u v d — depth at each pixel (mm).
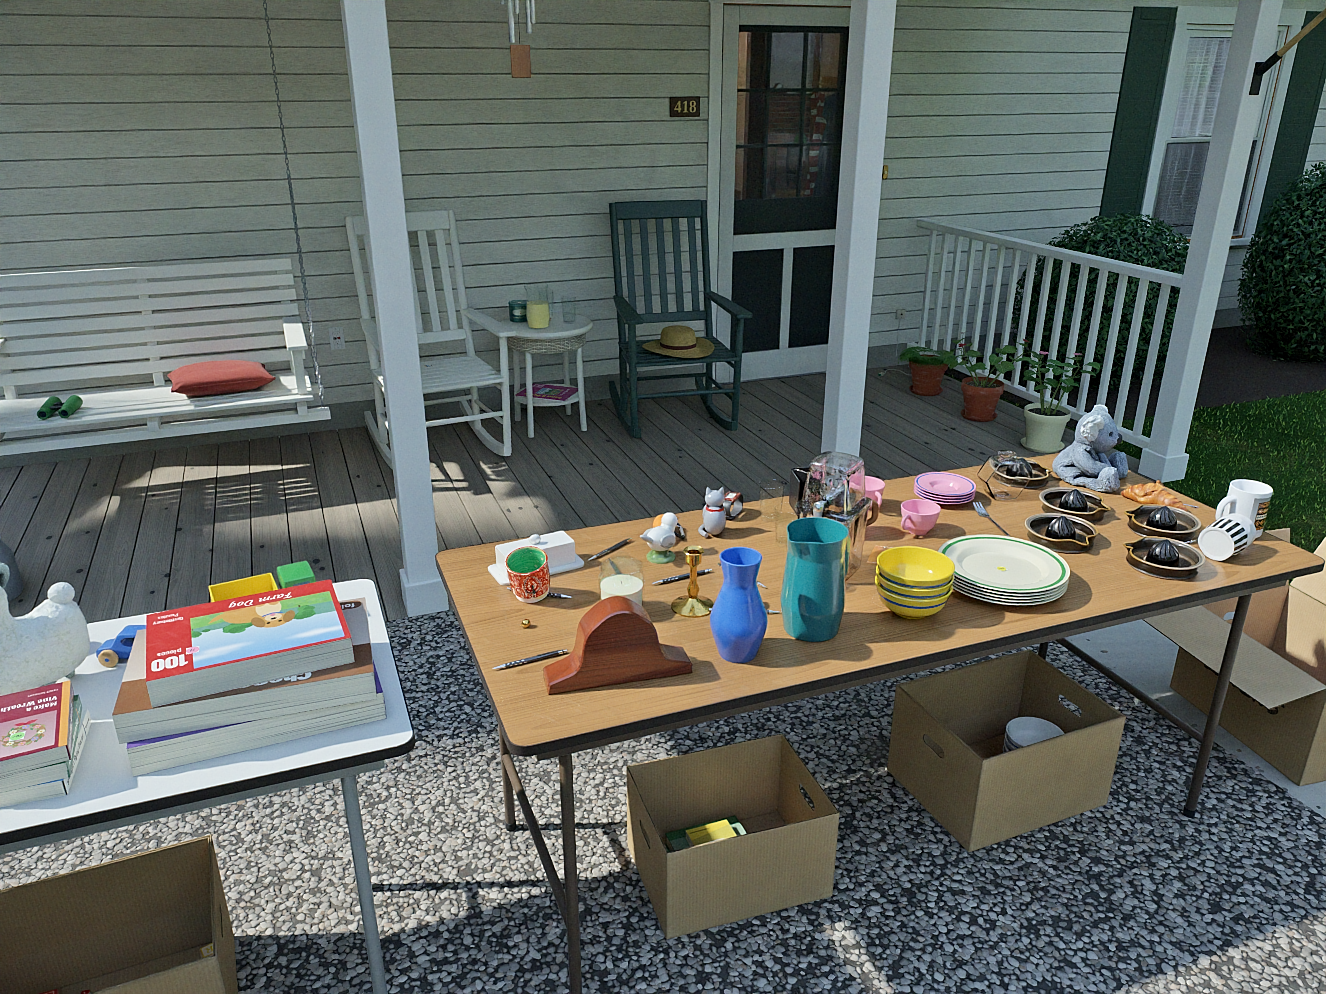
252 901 2269
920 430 5224
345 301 5019
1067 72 6041
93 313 4345
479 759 2736
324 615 1682
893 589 1925
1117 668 3152
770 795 2511
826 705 2968
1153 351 4566
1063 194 6357
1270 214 6496
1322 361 6444
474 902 2266
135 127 4428
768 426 5281
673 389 5858
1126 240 5671
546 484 4543
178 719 1536
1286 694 2519
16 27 4149
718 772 2428
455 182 5001
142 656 1651
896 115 5737
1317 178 6164
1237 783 2645
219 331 4530
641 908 2251
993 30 5762
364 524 4144
